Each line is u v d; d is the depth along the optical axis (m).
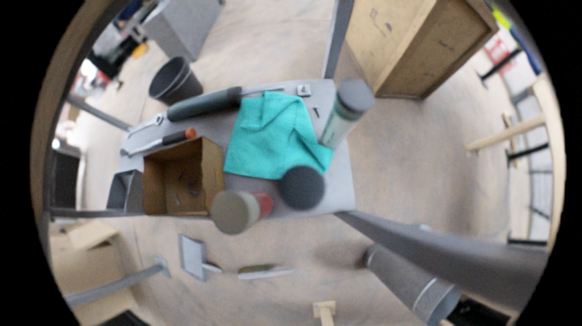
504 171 0.674
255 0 1.061
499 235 0.544
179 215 0.300
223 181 0.405
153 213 0.323
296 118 0.417
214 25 0.977
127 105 0.857
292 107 0.436
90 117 0.953
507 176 0.659
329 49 0.338
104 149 0.786
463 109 0.791
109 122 0.337
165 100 0.586
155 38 0.491
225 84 0.815
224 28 0.950
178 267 0.626
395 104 0.779
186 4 0.500
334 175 0.413
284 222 0.680
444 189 0.684
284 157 0.402
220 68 0.844
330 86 0.461
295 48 0.859
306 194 0.206
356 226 0.310
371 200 0.689
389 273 0.402
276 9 0.987
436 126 0.756
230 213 0.203
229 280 0.624
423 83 0.627
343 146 0.426
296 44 0.867
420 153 0.725
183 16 0.538
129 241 0.635
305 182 0.209
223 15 1.014
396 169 0.712
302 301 0.602
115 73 0.934
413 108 0.776
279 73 0.818
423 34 0.291
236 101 0.412
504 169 0.678
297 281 0.626
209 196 0.319
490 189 0.657
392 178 0.705
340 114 0.222
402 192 0.691
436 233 0.112
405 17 0.305
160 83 0.624
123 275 0.549
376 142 0.738
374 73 0.692
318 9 0.979
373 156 0.726
